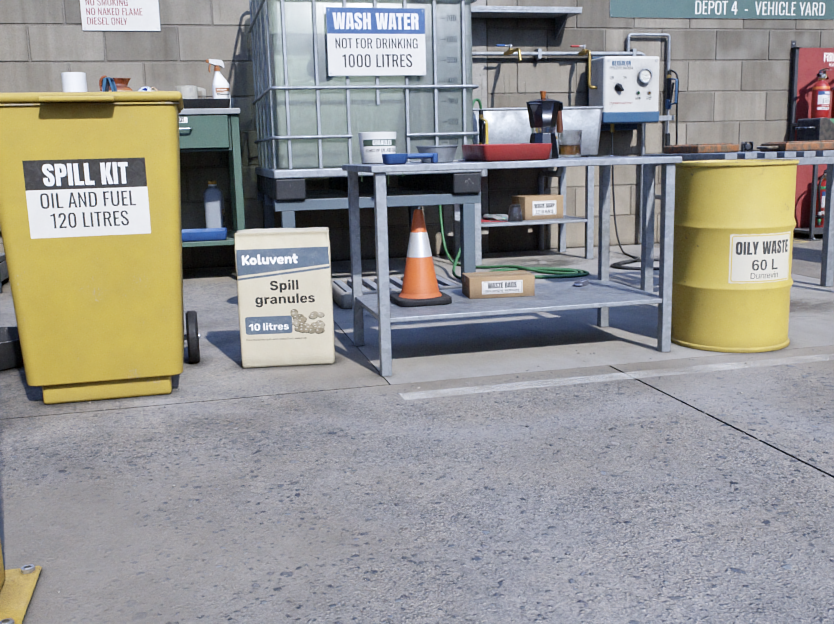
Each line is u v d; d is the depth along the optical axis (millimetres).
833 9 5999
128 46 4980
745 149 3609
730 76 5905
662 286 2796
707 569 1378
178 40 5041
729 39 5857
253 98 5191
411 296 2799
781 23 5930
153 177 2324
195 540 1531
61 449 2034
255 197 5288
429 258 2811
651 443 1968
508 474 1803
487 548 1471
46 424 2231
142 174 2315
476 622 1241
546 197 5278
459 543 1492
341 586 1355
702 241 2794
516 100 5577
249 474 1841
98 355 2388
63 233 2299
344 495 1715
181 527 1587
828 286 4020
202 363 2847
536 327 3278
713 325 2813
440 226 5287
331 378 2613
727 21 5833
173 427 2178
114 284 2358
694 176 2788
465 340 3087
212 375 2687
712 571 1371
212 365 2816
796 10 5933
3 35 4818
